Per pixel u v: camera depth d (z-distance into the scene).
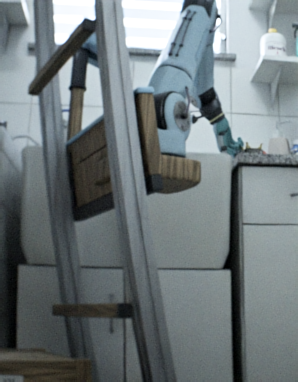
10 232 1.626
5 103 2.164
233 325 1.735
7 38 2.241
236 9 2.527
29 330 1.464
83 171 1.367
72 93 1.501
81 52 1.536
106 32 1.110
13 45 2.243
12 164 1.648
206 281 1.620
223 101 2.384
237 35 2.491
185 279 1.608
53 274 1.524
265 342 1.600
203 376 1.541
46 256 1.534
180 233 1.632
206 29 1.537
